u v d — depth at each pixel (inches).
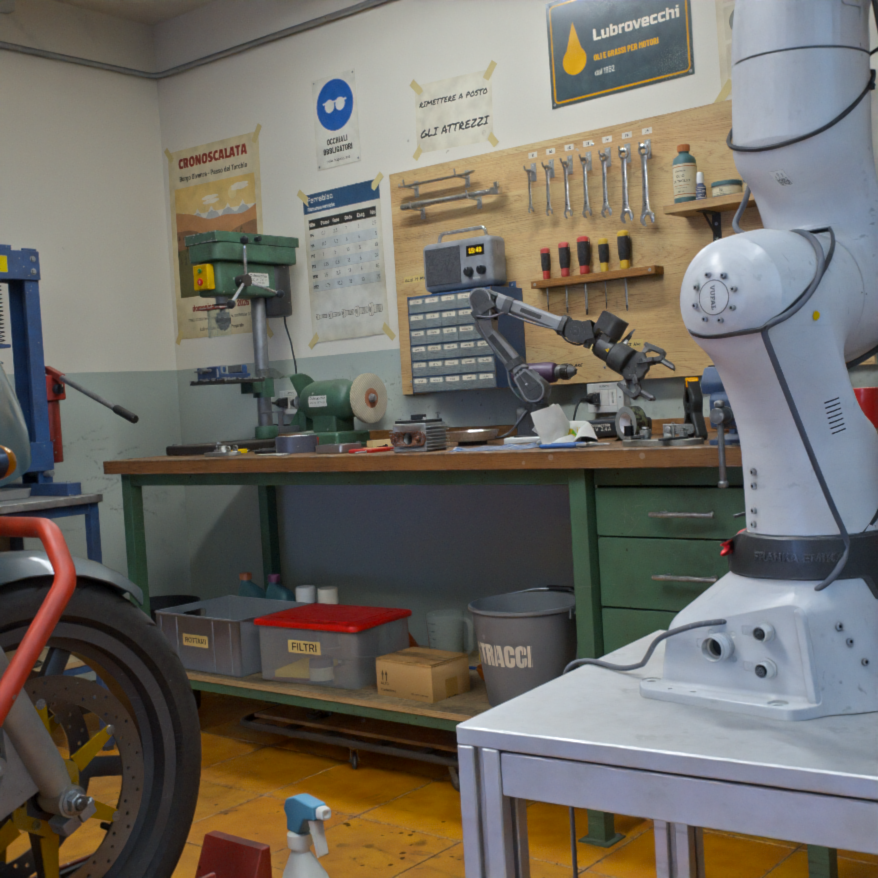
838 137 37.25
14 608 62.99
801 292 35.89
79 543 166.41
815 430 37.52
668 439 100.56
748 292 35.62
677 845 50.46
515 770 37.75
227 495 174.82
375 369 155.09
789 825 32.87
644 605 104.40
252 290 153.71
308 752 141.33
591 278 130.33
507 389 142.15
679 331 126.31
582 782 36.42
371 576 157.91
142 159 176.32
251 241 152.73
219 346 173.79
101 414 169.72
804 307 36.03
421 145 147.81
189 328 177.59
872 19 112.90
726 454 95.32
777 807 33.03
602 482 106.35
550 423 112.50
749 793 33.46
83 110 168.66
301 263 162.25
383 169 152.02
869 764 32.46
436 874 102.71
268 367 157.27
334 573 162.15
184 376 179.16
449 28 144.05
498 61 139.90
